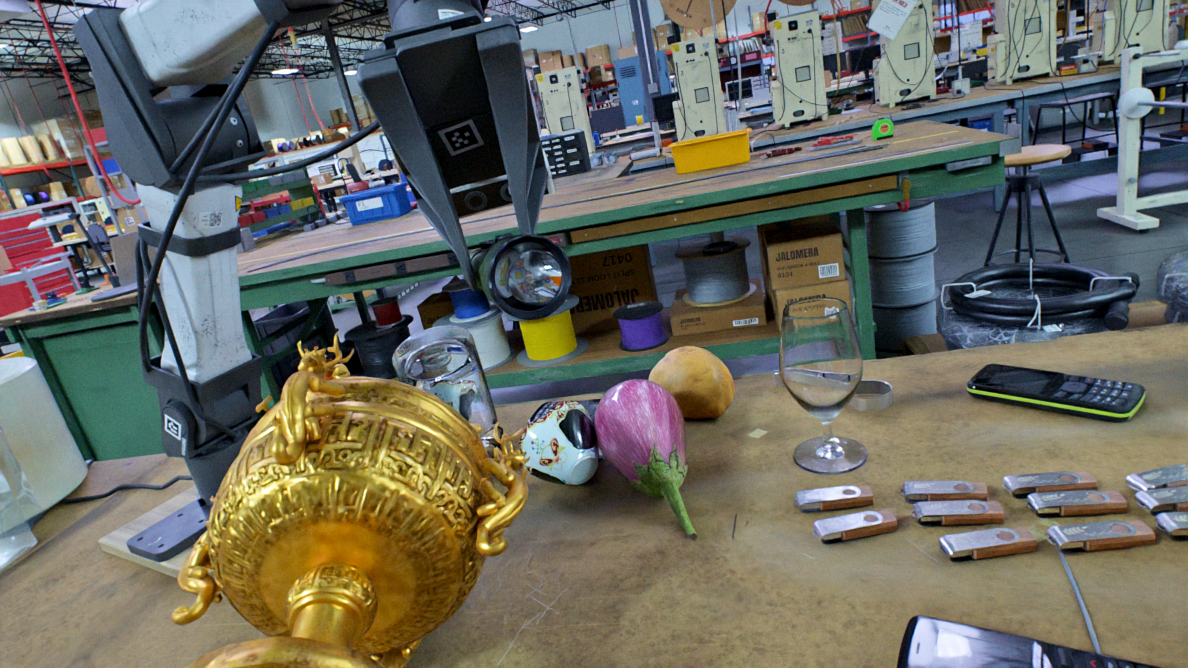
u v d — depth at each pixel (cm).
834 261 237.0
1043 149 288.5
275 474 37.4
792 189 215.9
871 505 53.0
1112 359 66.7
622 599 48.8
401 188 347.5
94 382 294.2
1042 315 207.3
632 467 58.4
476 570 42.3
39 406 87.0
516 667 44.7
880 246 275.6
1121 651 37.0
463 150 40.2
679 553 52.3
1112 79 422.6
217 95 58.2
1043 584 42.4
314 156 50.1
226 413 66.9
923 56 484.3
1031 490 50.0
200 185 57.5
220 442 69.3
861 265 234.0
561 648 45.5
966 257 384.7
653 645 44.1
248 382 68.1
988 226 433.6
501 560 56.0
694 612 46.1
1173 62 411.4
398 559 38.6
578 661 44.1
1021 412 61.1
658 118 791.7
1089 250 355.1
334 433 38.6
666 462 57.2
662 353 256.5
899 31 481.5
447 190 39.2
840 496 53.0
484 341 275.2
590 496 62.4
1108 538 43.5
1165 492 46.3
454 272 243.6
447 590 40.7
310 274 252.9
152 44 50.2
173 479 79.5
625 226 226.9
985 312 217.9
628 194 250.4
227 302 62.7
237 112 58.0
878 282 282.1
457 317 281.7
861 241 231.4
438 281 623.0
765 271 276.0
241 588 38.8
